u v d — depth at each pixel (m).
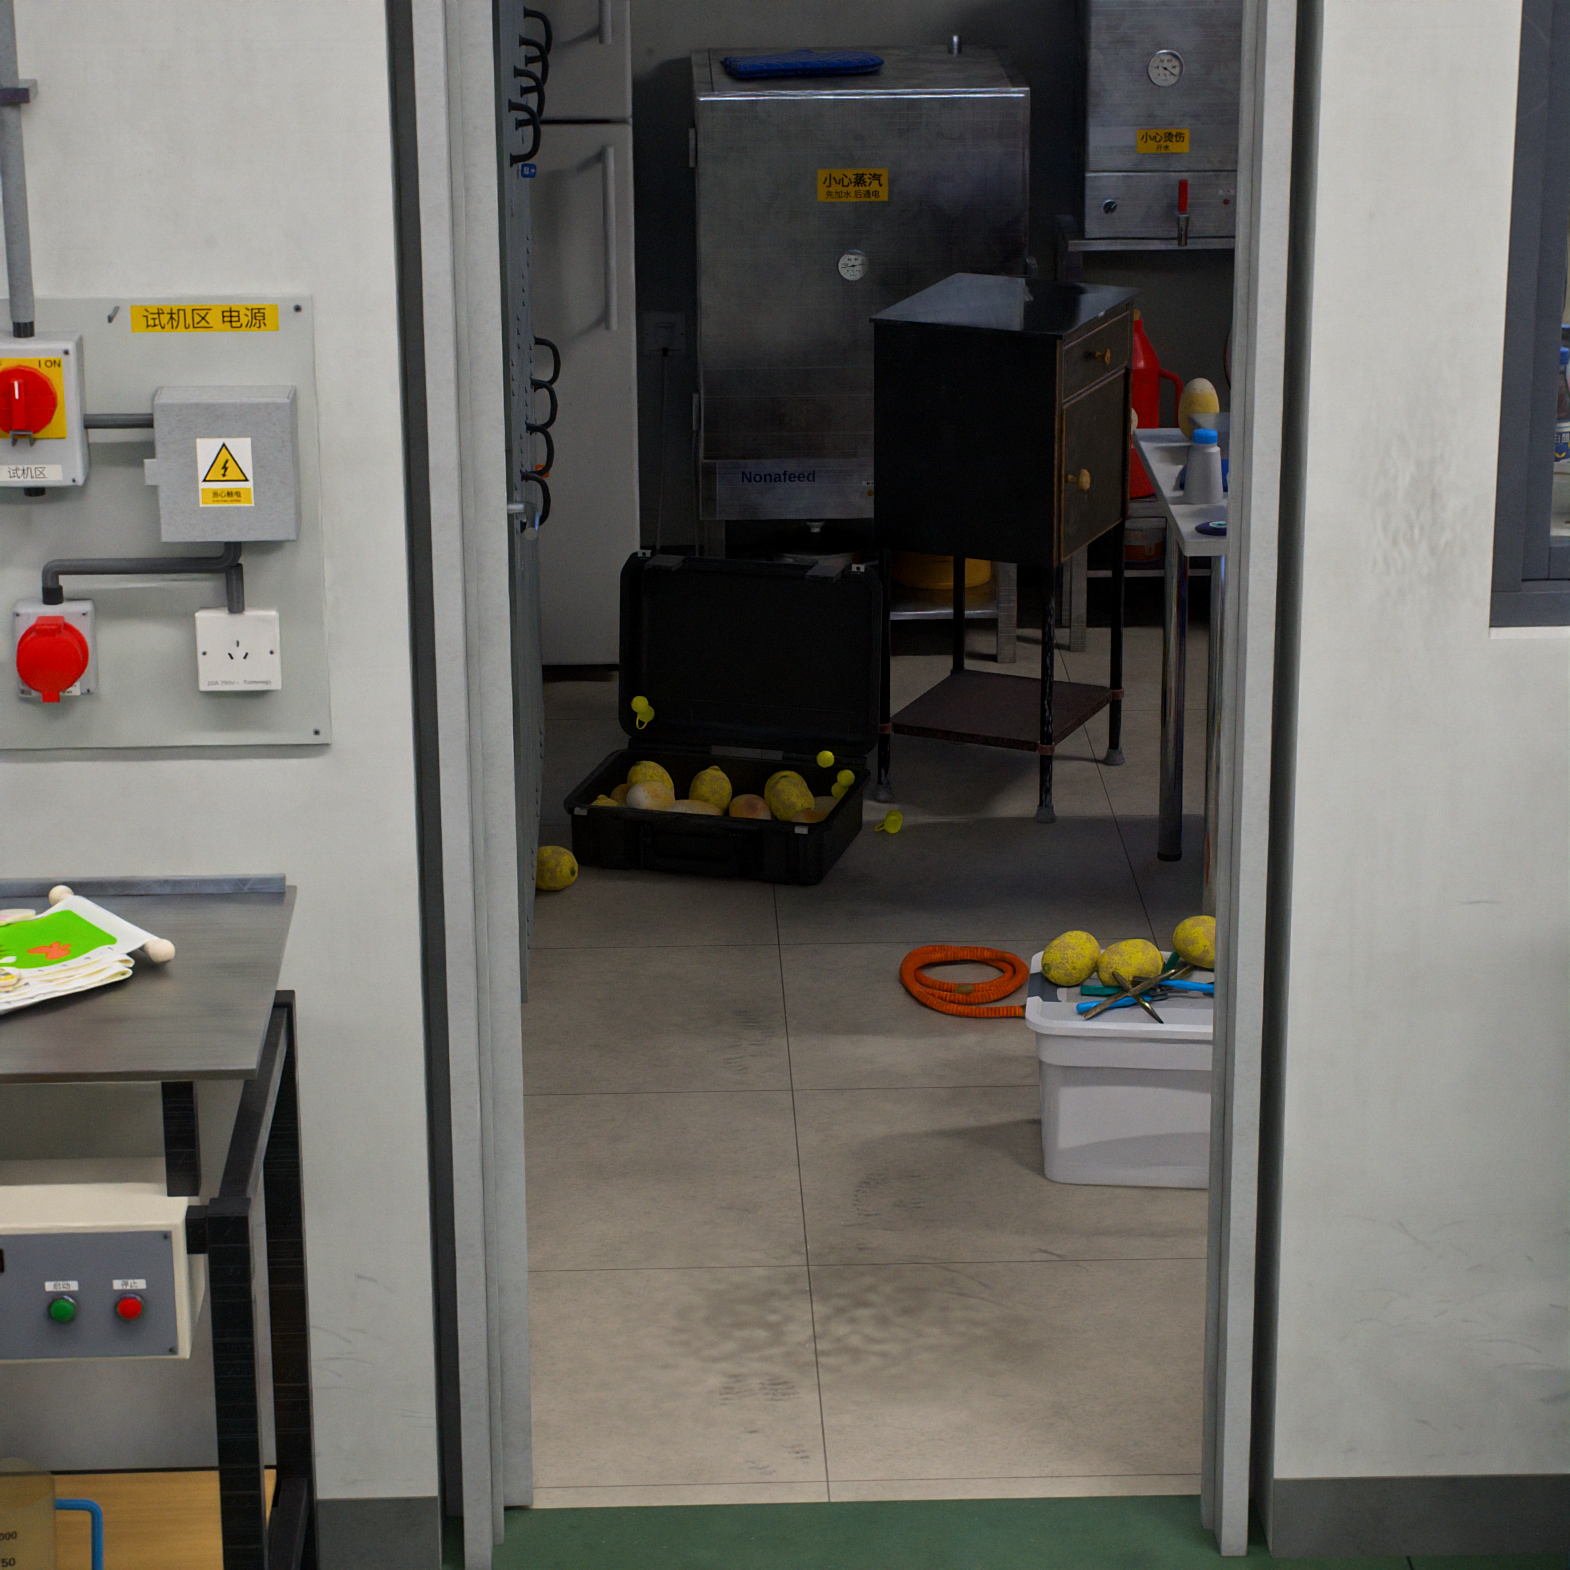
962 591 7.640
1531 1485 4.856
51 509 4.426
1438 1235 4.758
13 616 4.420
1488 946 4.649
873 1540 4.917
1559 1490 4.859
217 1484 4.657
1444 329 4.426
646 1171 5.917
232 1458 4.085
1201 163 8.165
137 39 4.286
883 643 7.341
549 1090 6.196
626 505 7.976
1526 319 4.467
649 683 7.393
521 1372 4.931
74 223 4.343
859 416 7.992
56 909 4.366
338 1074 4.652
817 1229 5.731
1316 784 4.582
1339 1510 4.858
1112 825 7.299
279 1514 4.616
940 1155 5.963
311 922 4.594
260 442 4.339
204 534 4.368
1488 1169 4.734
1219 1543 4.888
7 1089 4.644
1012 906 6.920
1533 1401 4.827
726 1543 4.913
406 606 4.484
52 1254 3.992
